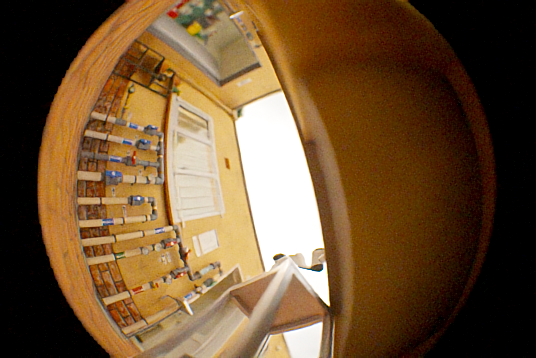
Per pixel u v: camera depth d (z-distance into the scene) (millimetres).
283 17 85
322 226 530
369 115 160
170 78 1381
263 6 67
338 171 177
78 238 231
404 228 136
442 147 103
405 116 135
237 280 2131
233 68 3040
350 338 138
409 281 117
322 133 186
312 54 152
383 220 151
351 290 158
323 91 184
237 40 3021
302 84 196
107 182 595
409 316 91
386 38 77
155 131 1107
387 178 151
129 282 588
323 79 184
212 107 2473
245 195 3036
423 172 125
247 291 597
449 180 96
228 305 2081
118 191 756
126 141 792
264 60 1968
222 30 2450
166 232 1167
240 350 131
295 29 105
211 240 1759
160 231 1011
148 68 878
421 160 127
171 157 1434
